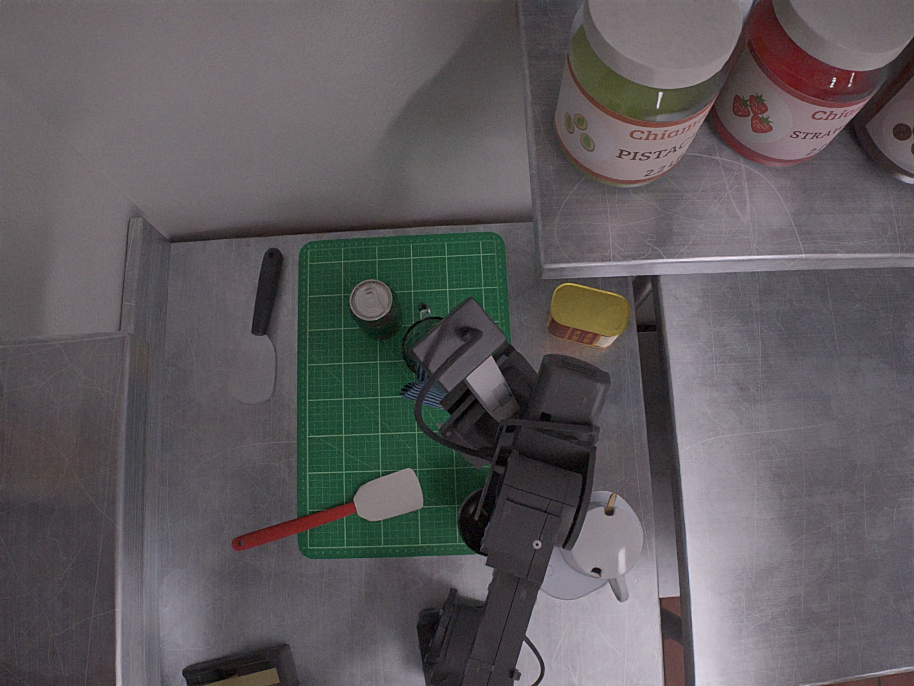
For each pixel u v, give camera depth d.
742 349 0.962
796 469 0.923
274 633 0.895
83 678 0.325
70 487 0.347
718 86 0.446
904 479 0.914
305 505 0.929
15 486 0.348
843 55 0.387
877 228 0.514
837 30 0.382
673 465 0.944
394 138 0.823
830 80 0.442
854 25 0.383
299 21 0.604
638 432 0.941
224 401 0.965
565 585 0.881
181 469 0.946
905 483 0.913
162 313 0.978
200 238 1.092
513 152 0.869
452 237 1.006
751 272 0.986
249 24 0.602
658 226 0.518
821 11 0.386
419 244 1.005
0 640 0.330
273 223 1.052
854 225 0.515
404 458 0.939
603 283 0.988
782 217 0.517
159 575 0.914
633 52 0.381
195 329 0.989
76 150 0.791
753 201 0.521
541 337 0.973
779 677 0.863
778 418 0.939
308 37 0.628
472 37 0.641
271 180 0.912
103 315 0.854
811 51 0.398
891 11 0.385
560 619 0.890
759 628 0.878
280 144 0.821
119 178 0.873
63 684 0.325
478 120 0.791
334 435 0.948
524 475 0.499
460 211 1.043
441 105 0.756
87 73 0.648
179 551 0.921
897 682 1.661
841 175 0.524
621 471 0.930
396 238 1.008
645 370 1.666
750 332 0.967
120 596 0.336
